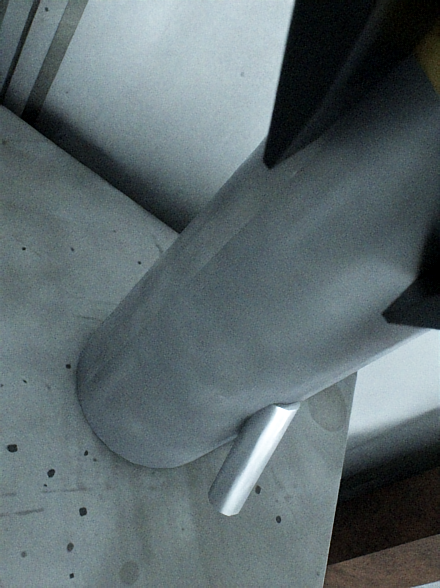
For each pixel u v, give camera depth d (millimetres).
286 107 62
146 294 116
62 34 174
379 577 254
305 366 97
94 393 134
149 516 139
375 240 75
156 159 198
